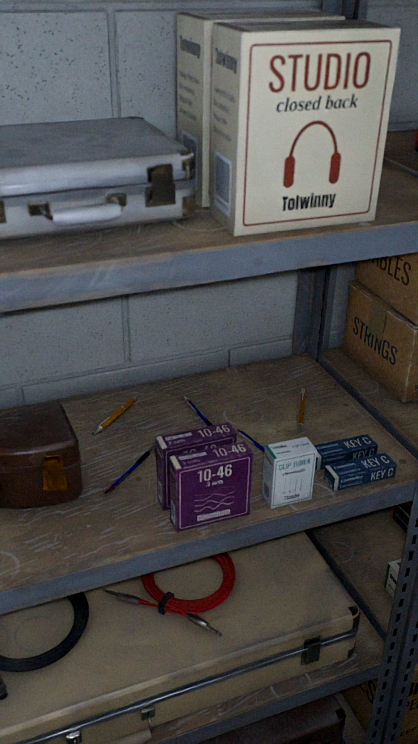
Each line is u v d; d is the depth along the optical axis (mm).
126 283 826
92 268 802
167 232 885
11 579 990
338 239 905
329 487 1168
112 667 1244
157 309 1367
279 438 1278
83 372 1377
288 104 822
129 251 830
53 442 1062
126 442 1258
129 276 823
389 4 1258
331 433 1294
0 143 889
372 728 1514
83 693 1201
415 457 1269
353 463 1180
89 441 1259
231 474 1056
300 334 1517
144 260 820
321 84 824
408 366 1343
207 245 852
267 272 889
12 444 1056
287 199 879
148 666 1247
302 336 1521
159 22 1128
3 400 1338
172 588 1394
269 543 1501
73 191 832
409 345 1328
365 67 833
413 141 1298
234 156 840
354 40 814
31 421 1106
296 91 818
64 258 809
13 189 804
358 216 926
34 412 1126
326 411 1353
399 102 1350
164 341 1407
